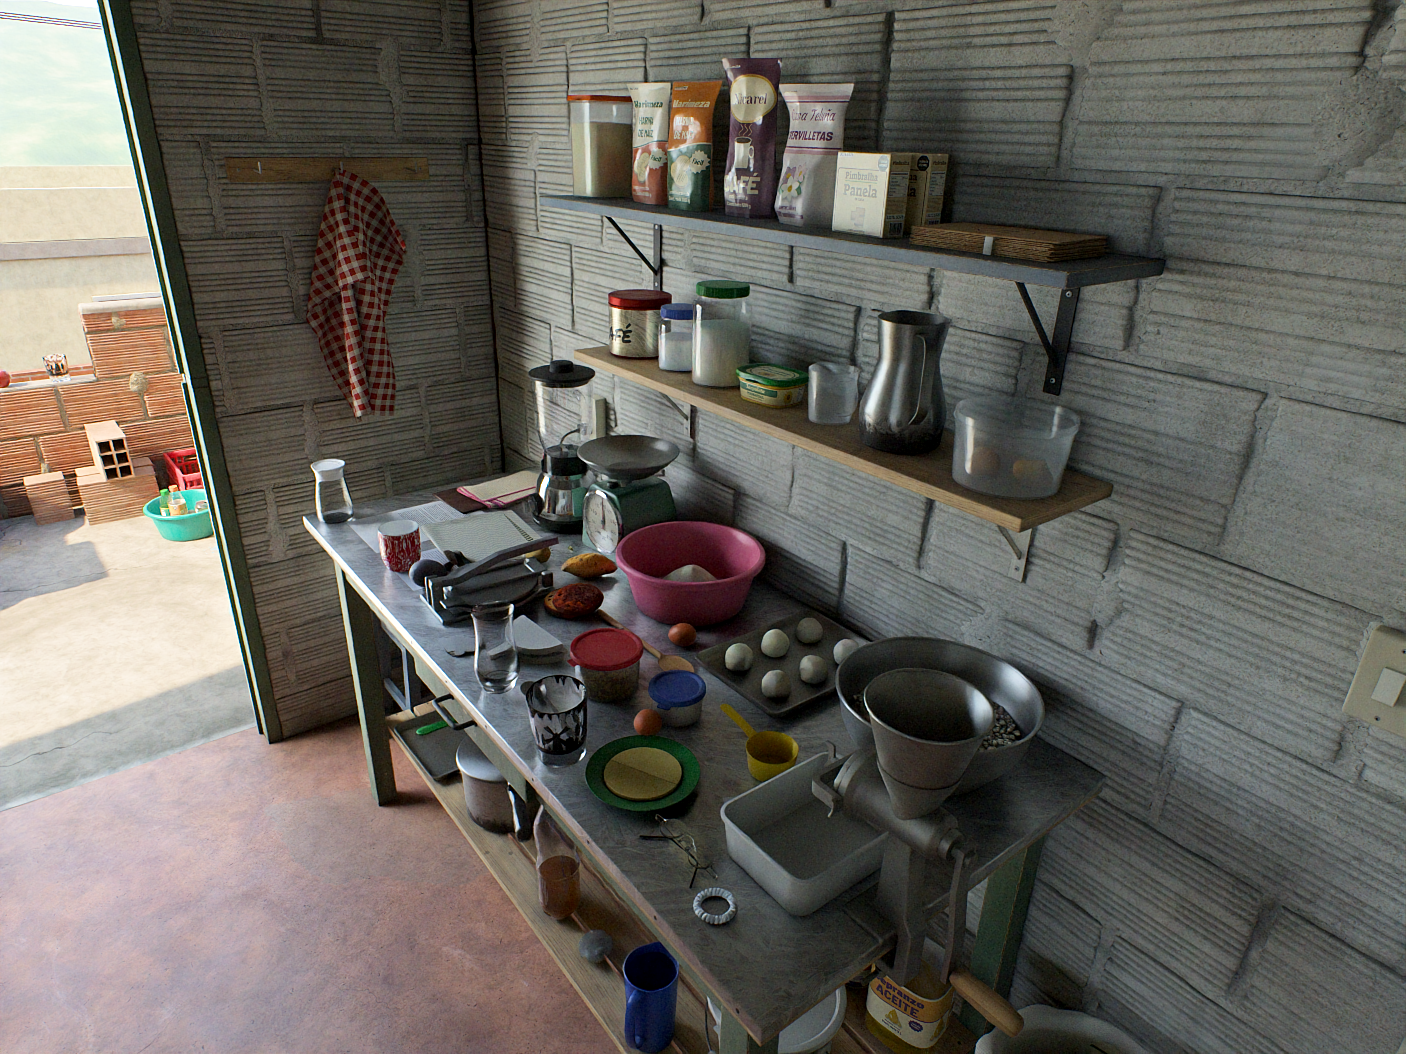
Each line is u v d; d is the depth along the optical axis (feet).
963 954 5.590
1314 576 3.491
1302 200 3.229
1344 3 3.003
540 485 6.894
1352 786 3.565
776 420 4.811
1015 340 4.290
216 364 7.433
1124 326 3.857
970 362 4.514
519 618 5.518
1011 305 4.261
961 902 3.279
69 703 9.423
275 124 7.105
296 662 8.768
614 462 6.587
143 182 6.857
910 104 4.438
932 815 3.260
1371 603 3.371
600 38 6.372
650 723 4.549
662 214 5.058
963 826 4.105
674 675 4.879
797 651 5.441
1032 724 4.334
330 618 8.828
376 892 7.209
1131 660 4.202
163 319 13.994
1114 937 4.658
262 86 6.975
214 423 7.571
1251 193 3.355
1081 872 4.723
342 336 7.952
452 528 6.951
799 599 6.045
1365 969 3.689
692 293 6.180
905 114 4.475
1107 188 3.770
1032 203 4.051
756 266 5.608
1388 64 2.959
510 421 9.034
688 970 3.869
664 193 5.578
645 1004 4.947
